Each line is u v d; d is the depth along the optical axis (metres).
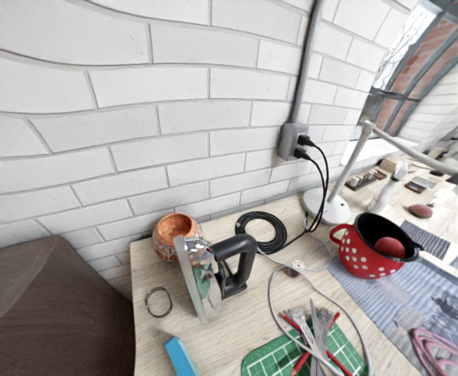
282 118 0.428
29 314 0.228
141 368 0.218
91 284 0.378
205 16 0.231
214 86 0.310
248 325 0.283
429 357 0.251
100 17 0.185
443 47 0.918
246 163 0.464
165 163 0.359
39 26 0.174
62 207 0.297
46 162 0.243
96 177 0.303
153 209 0.413
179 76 0.273
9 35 0.172
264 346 0.251
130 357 0.452
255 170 0.495
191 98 0.306
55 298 0.265
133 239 0.438
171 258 0.334
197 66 0.275
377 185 0.752
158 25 0.213
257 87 0.349
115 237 0.406
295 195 0.644
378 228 0.399
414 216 0.564
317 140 0.545
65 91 0.207
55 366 0.254
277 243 0.448
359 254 0.330
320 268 0.385
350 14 0.329
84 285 0.348
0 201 0.247
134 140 0.302
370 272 0.318
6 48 0.175
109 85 0.231
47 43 0.180
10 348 0.212
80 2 0.175
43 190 0.263
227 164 0.437
